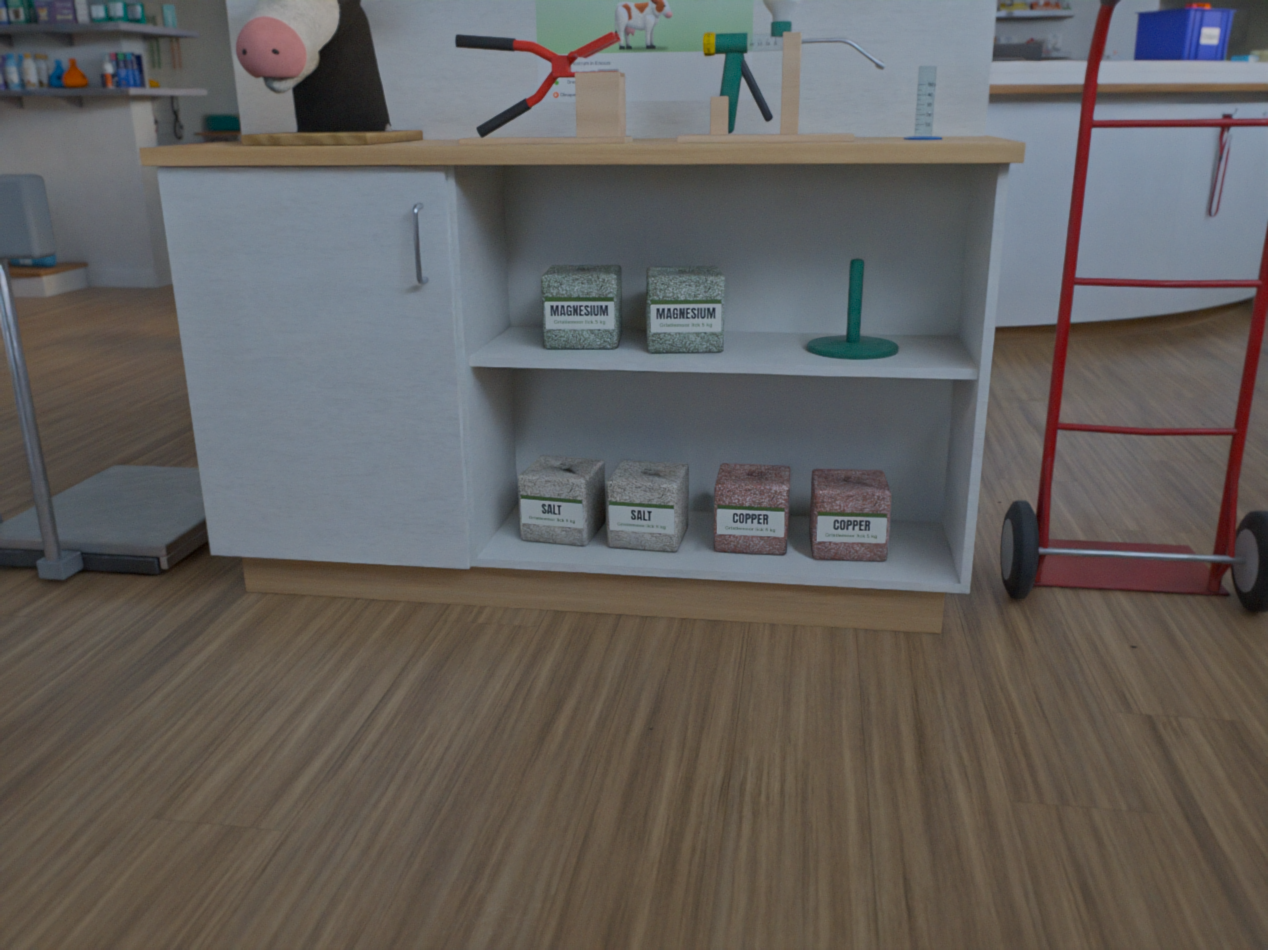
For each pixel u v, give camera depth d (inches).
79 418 144.37
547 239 90.16
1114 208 174.16
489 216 85.76
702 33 83.14
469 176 80.38
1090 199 172.44
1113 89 163.43
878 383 89.52
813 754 68.03
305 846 60.09
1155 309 183.37
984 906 55.02
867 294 87.44
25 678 78.26
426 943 53.01
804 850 59.30
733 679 77.00
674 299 80.69
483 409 86.27
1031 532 84.76
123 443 133.29
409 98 88.17
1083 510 107.92
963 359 79.28
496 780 65.77
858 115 83.22
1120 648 80.71
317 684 76.98
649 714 72.70
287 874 57.91
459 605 88.92
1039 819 61.63
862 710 72.88
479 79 86.84
